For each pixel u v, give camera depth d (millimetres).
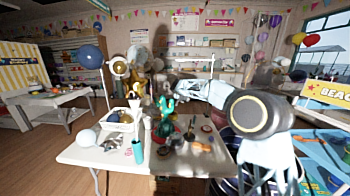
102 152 596
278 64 1537
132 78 450
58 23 3202
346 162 620
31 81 1928
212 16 2874
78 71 3759
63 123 1689
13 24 3290
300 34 2047
